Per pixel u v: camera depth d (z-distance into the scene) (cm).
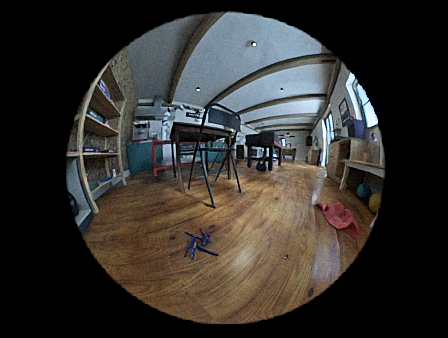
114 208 24.2
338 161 59.7
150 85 94.2
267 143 155.4
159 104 167.1
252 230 34.3
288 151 378.1
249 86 169.7
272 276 8.9
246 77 126.9
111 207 22.7
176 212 46.4
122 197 42.0
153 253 14.2
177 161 67.6
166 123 114.9
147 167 169.5
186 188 87.2
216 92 208.3
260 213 47.2
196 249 23.1
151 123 187.1
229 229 36.3
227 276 12.0
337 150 60.6
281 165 247.3
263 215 44.8
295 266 8.9
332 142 77.9
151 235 22.9
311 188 67.1
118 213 23.0
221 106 46.7
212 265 16.5
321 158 215.5
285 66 55.1
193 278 9.8
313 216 29.8
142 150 152.7
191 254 19.5
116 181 67.8
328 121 123.4
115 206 26.6
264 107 267.9
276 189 79.9
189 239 27.9
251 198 67.4
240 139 479.4
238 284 8.6
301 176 116.8
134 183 82.3
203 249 22.9
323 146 189.5
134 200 45.6
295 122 362.0
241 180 115.2
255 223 39.1
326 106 90.2
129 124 114.0
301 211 38.9
